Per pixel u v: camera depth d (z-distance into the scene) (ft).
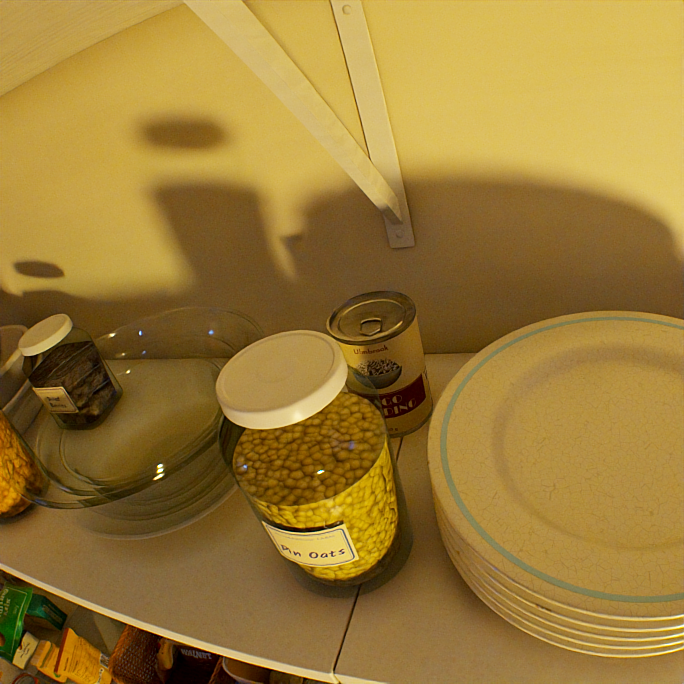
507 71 1.162
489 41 1.128
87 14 0.907
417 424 1.488
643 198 1.239
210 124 1.492
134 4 1.008
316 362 0.903
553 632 0.795
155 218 1.776
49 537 1.459
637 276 1.379
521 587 0.775
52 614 3.993
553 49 1.089
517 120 1.233
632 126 1.136
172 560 1.297
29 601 3.823
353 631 1.023
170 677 3.491
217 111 1.459
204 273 1.867
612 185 1.250
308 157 1.476
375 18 1.173
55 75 1.509
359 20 1.176
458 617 0.989
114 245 1.913
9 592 3.818
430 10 1.122
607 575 0.743
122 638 3.380
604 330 1.263
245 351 0.989
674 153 1.134
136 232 1.841
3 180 1.874
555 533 0.852
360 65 1.252
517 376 1.226
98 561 1.341
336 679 0.977
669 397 1.070
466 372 1.267
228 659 2.773
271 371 0.911
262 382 0.894
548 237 1.404
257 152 1.511
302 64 1.303
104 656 3.532
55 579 1.307
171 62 1.391
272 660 1.002
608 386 1.161
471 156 1.333
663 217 1.248
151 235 1.829
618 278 1.405
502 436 1.119
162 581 1.243
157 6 1.153
